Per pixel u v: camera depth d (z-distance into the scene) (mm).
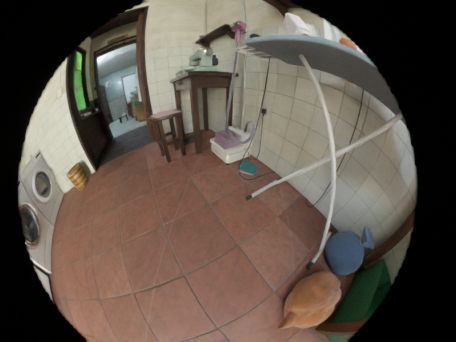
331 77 239
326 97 346
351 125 297
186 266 496
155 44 522
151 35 392
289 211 697
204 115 1416
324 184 592
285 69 437
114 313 227
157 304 344
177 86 926
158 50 602
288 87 510
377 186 236
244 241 589
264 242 574
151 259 503
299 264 468
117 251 497
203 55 602
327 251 433
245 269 485
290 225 630
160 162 1077
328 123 278
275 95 625
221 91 1059
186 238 598
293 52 196
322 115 429
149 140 1485
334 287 238
